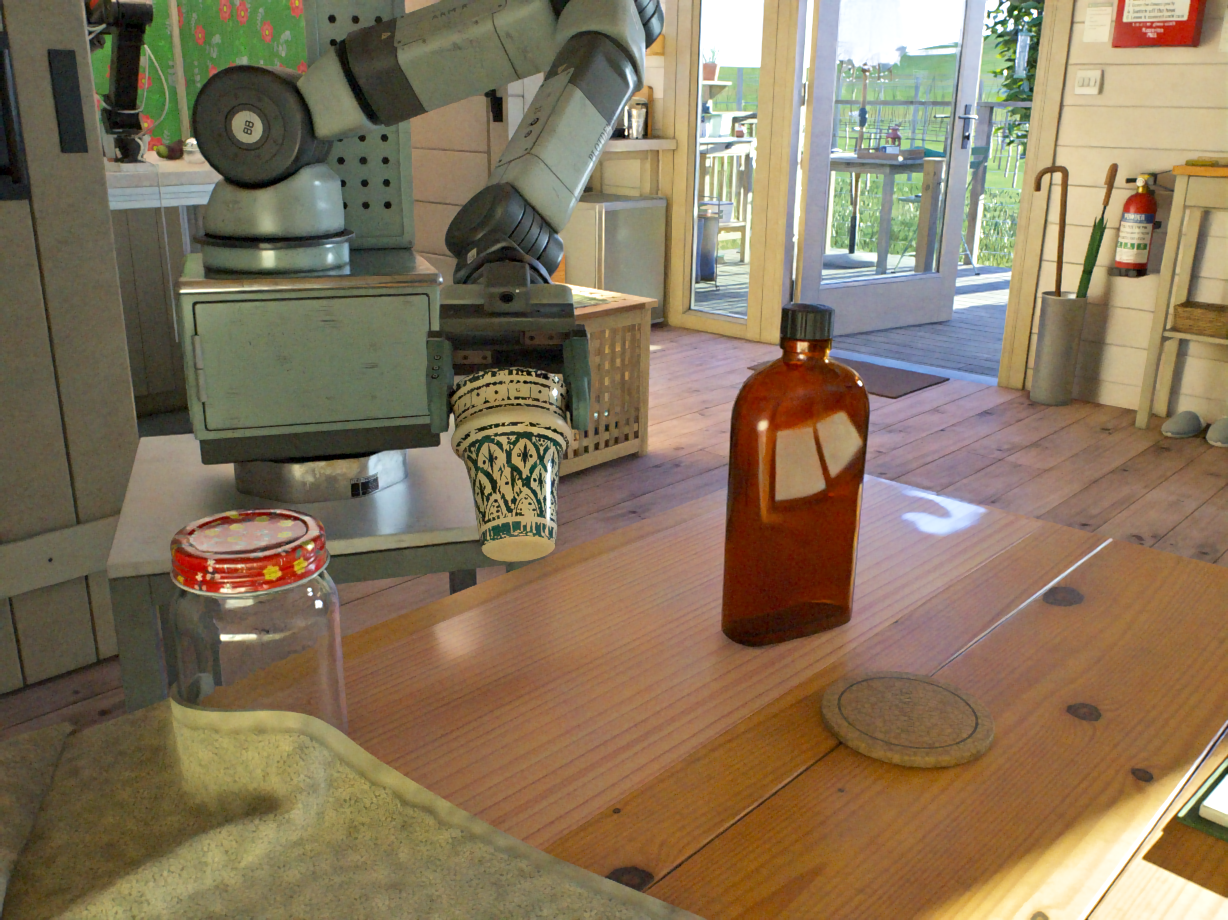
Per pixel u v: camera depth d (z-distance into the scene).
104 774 0.557
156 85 3.430
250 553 0.510
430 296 1.147
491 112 2.740
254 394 1.117
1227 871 0.507
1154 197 3.908
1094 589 0.800
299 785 0.503
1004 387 4.475
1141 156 3.962
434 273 1.141
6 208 1.891
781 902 0.483
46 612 2.096
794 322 0.658
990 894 0.490
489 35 1.050
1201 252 3.900
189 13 3.362
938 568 0.830
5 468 1.984
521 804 0.545
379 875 0.489
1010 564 0.842
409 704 0.633
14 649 2.067
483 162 2.894
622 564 0.828
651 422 3.908
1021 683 0.669
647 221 5.277
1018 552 0.864
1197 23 3.700
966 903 0.484
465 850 0.504
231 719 0.513
